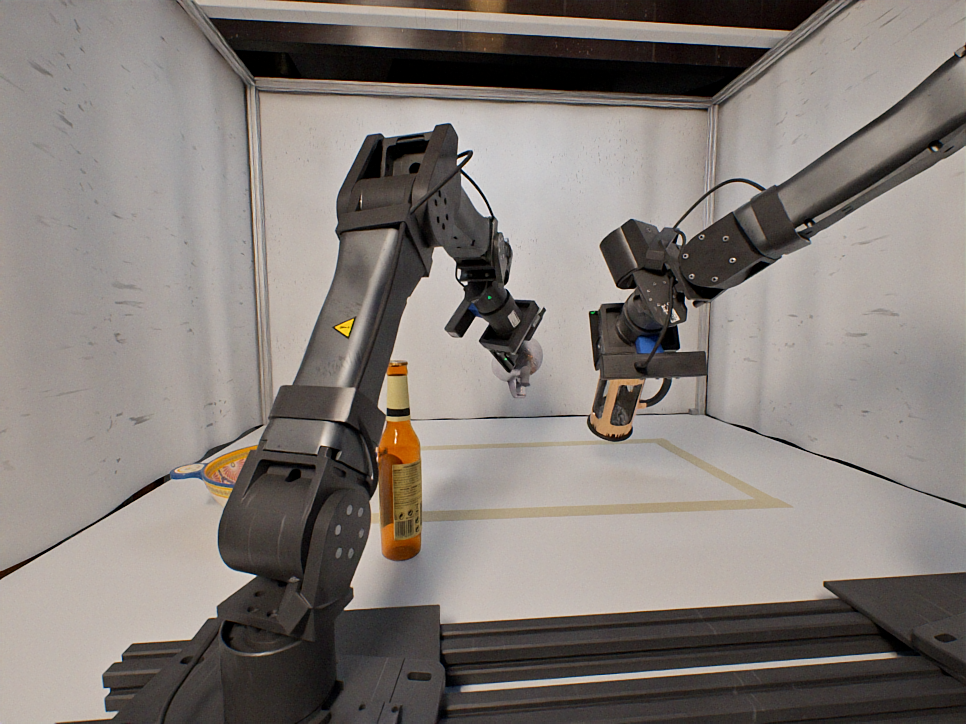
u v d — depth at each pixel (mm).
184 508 617
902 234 700
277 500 237
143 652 310
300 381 280
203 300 878
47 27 518
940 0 640
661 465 793
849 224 791
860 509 605
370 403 278
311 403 262
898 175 336
